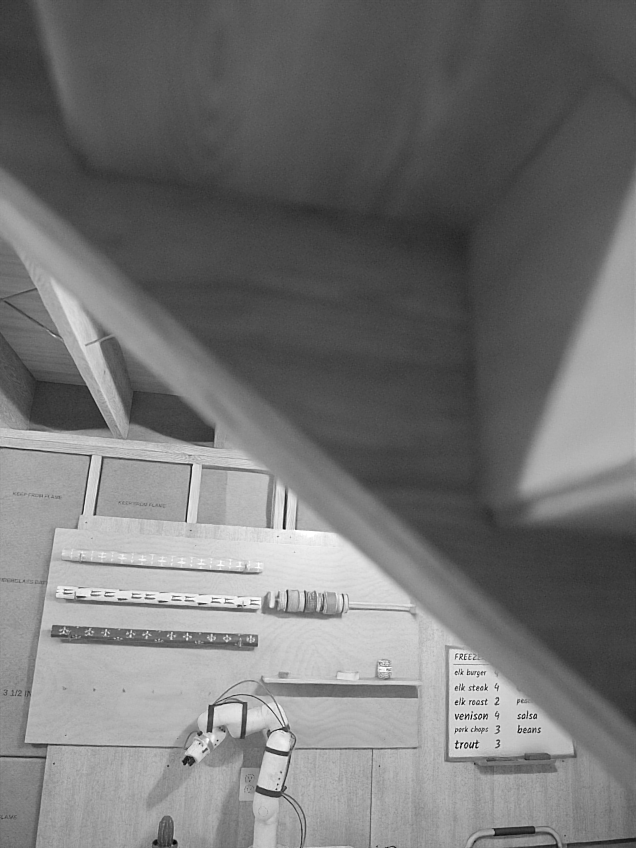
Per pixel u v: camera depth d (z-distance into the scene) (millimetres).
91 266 363
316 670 2333
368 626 2419
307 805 2208
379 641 2412
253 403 349
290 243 366
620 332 234
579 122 275
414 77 274
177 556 2296
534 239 308
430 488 342
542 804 2379
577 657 333
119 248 342
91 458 2398
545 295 292
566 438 263
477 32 249
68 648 2175
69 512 2331
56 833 2019
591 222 259
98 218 345
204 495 2537
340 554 2474
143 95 291
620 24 217
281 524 2482
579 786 2429
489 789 2355
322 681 2234
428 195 357
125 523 2346
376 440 343
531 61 261
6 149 344
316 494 408
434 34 251
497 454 325
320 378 346
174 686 2215
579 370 259
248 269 355
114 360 2009
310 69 272
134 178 356
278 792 1925
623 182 240
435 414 355
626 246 235
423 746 2349
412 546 350
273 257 361
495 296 346
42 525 2298
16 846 2002
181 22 251
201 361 356
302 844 2034
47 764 2071
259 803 1913
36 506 2312
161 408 2598
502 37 250
